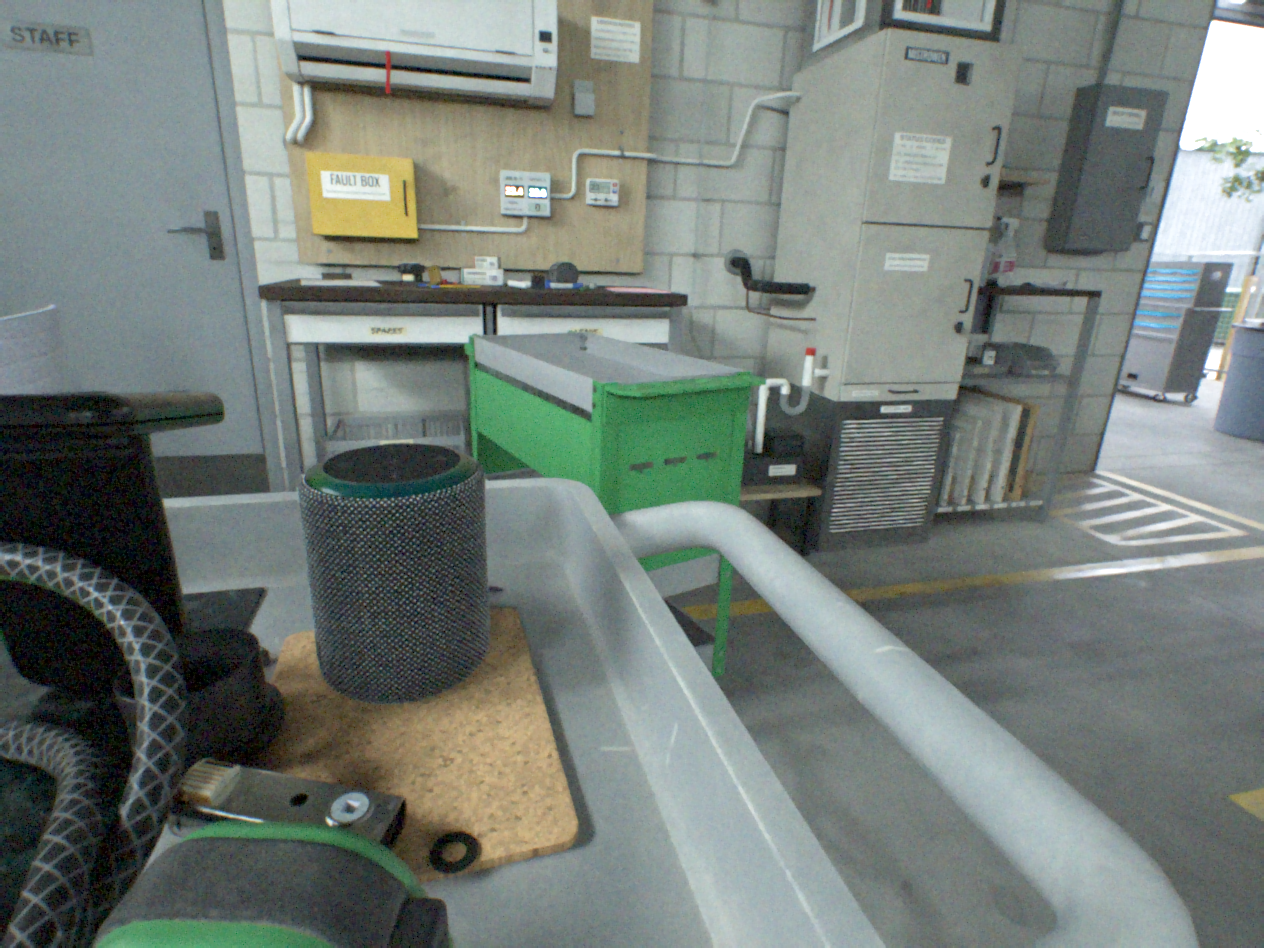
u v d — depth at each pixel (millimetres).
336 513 271
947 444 2522
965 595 2085
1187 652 1812
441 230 2260
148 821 211
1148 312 5365
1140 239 3053
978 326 2945
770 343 2637
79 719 295
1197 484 3269
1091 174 2760
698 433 1291
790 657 1728
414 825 245
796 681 1630
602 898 224
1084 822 192
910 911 1060
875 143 1944
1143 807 1281
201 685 293
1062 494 3054
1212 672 1725
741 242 2594
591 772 278
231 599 398
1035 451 3289
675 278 2572
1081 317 3113
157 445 2307
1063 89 2743
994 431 2518
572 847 243
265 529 414
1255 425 4183
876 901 1074
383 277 2313
